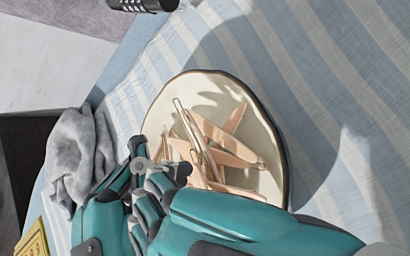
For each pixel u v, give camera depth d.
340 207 0.234
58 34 0.968
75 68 1.124
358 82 0.222
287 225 0.096
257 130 0.258
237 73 0.294
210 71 0.258
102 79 0.469
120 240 0.171
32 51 0.987
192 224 0.106
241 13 0.288
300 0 0.249
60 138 0.464
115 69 0.444
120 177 0.191
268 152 0.251
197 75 0.273
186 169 0.155
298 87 0.253
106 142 0.439
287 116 0.260
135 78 0.407
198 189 0.113
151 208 0.132
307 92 0.248
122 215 0.178
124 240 0.171
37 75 1.084
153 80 0.382
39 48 0.987
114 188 0.184
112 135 0.455
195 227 0.106
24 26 0.901
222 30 0.304
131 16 0.711
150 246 0.115
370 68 0.216
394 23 0.205
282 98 0.263
